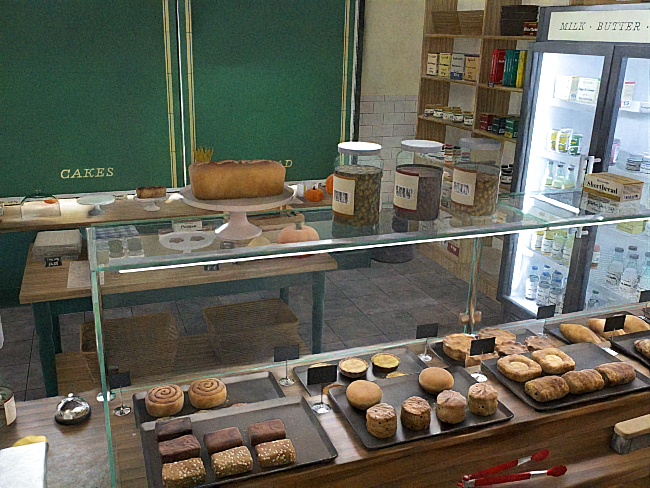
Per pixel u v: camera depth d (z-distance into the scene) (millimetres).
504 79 4289
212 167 1332
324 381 1418
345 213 1479
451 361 1829
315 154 5129
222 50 4608
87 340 3168
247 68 4715
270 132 4933
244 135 4865
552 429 1473
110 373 1577
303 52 4833
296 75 4868
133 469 1220
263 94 4820
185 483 1169
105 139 4503
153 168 4689
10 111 4228
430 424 1387
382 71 5137
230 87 4712
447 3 5087
